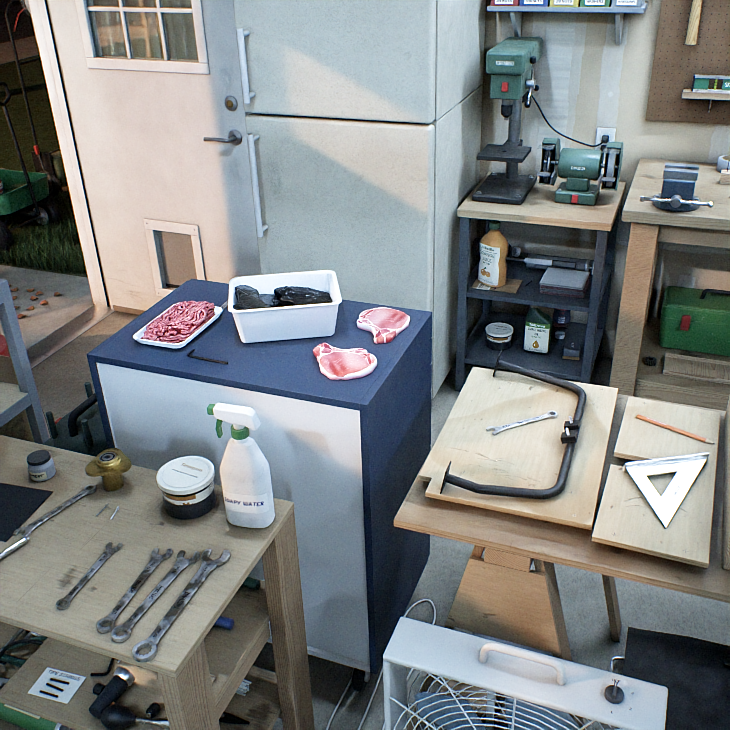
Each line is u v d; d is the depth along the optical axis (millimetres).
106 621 1421
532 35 3157
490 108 3346
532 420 1859
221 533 1613
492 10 3007
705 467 1699
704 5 2887
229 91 3364
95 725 1534
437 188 2893
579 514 1584
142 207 3829
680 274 3388
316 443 1804
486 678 1550
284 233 3112
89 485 1747
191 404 1886
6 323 2507
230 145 3483
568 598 2440
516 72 2883
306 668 1919
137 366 1874
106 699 1545
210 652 1675
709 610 2383
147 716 1515
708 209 2692
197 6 3234
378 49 2651
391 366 1821
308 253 3115
